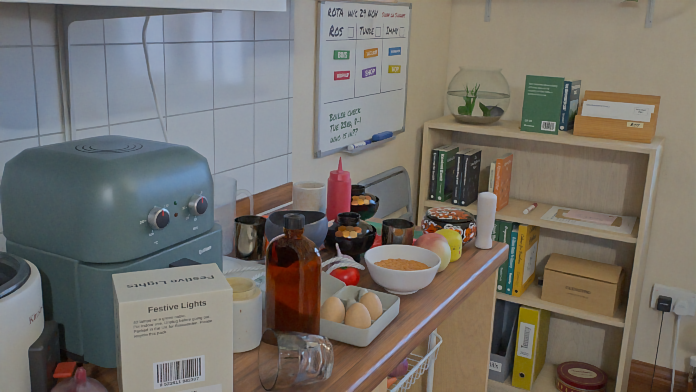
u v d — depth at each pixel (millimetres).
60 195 938
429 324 1206
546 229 2670
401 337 1122
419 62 2523
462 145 2771
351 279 1275
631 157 2465
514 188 2701
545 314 2612
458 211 1574
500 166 2475
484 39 2678
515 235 2483
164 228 995
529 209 2509
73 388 801
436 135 2627
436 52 2651
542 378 2653
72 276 956
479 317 1666
